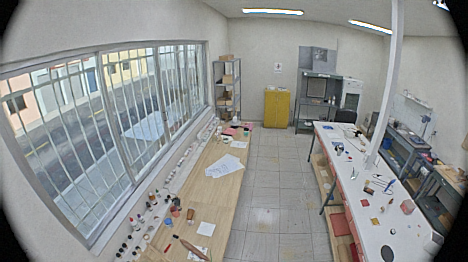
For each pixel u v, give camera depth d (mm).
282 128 4737
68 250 515
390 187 1298
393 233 816
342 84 3738
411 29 1771
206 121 3099
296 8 2647
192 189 1794
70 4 510
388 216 997
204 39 2645
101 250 737
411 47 2236
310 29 3769
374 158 1547
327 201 1962
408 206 932
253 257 1635
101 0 702
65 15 506
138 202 1275
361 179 1522
